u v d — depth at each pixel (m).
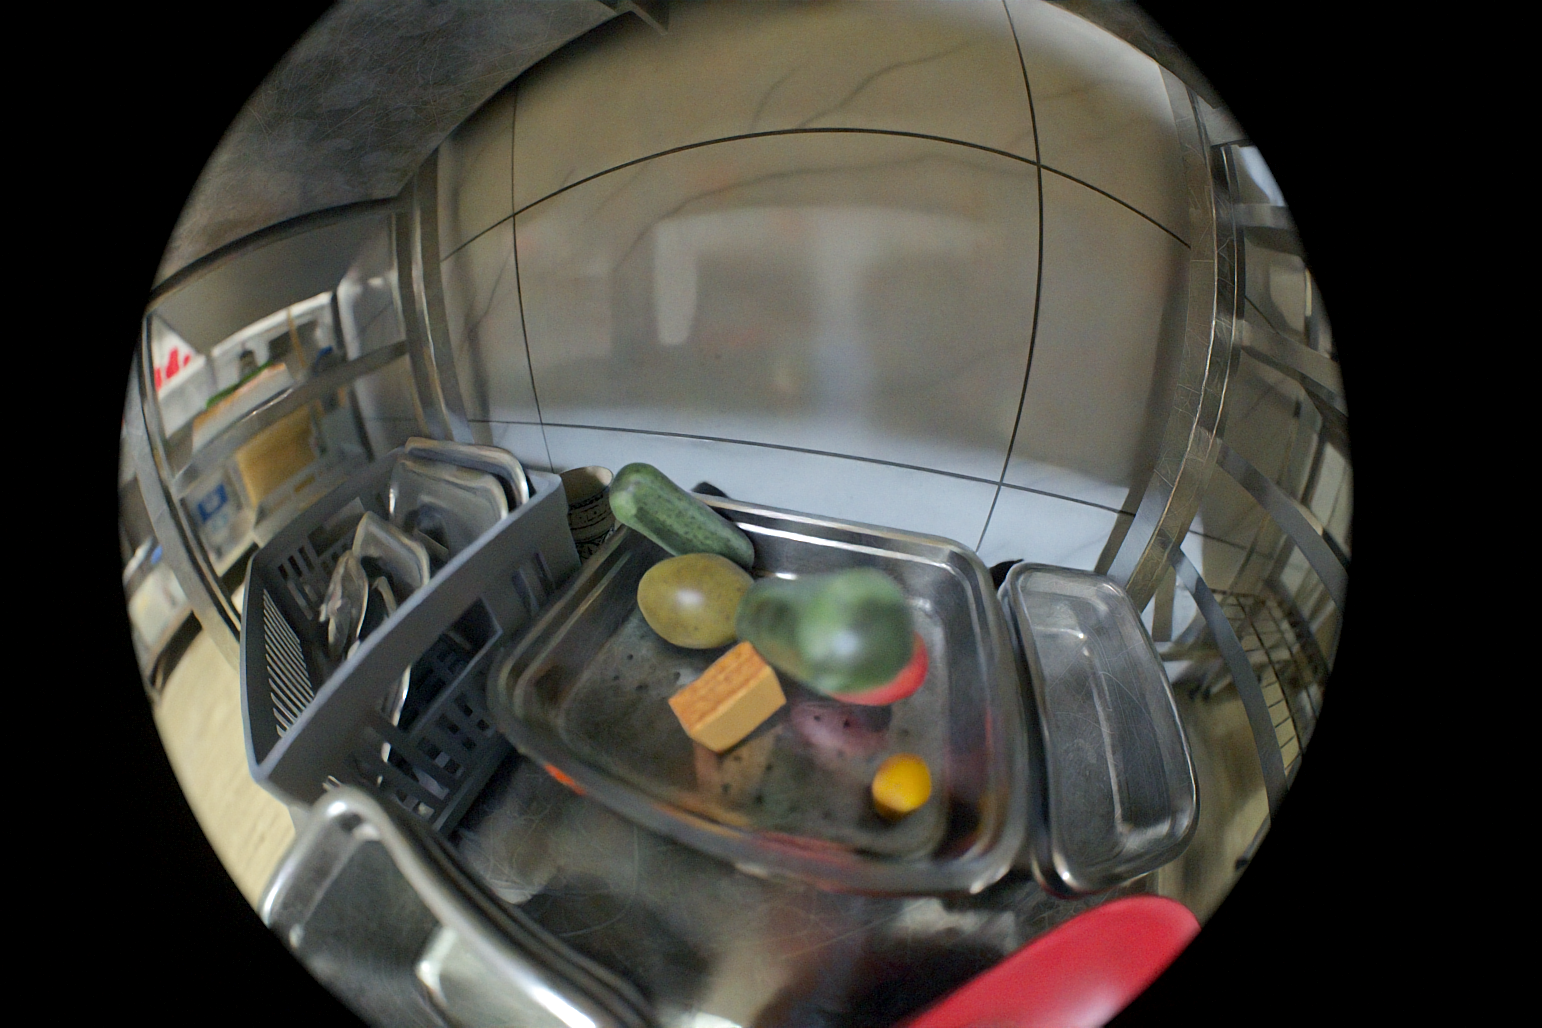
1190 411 0.114
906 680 0.182
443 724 0.199
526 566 0.217
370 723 0.095
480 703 0.176
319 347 0.947
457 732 0.197
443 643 0.271
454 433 0.449
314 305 0.576
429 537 0.317
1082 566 0.284
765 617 0.181
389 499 0.331
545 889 0.117
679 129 0.229
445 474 0.277
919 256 0.230
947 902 0.102
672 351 0.354
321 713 0.066
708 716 0.168
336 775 0.063
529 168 0.281
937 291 0.239
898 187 0.206
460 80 0.093
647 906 0.121
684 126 0.226
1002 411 0.262
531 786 0.179
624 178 0.270
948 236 0.211
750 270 0.287
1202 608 0.122
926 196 0.201
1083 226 0.146
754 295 0.298
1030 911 0.069
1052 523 0.283
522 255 0.349
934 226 0.212
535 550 0.225
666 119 0.225
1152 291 0.131
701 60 0.179
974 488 0.305
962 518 0.324
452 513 0.275
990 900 0.091
